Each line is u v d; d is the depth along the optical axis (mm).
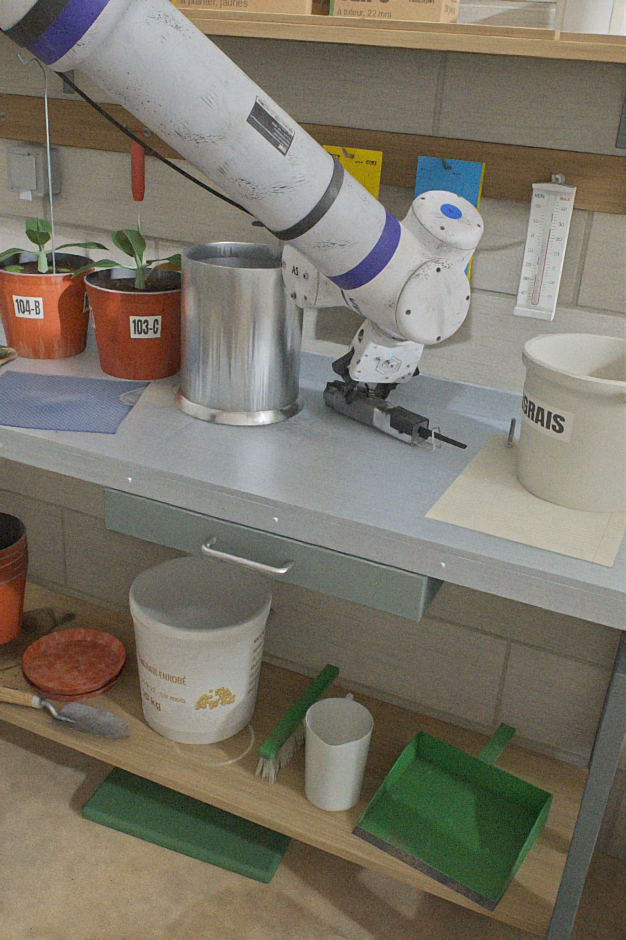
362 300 1018
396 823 1486
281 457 1313
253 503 1206
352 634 1825
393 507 1191
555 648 1646
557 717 1697
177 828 1720
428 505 1203
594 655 1619
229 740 1647
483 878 1396
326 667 1755
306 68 1454
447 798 1544
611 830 1738
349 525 1156
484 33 1114
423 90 1392
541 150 1336
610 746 1133
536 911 1354
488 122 1370
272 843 1703
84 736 1632
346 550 1172
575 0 1138
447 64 1364
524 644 1670
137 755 1597
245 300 1336
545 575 1068
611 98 1290
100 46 764
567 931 1268
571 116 1320
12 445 1351
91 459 1296
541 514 1198
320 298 1129
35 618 1950
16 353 1624
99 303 1514
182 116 823
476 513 1189
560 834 1494
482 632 1698
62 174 1716
